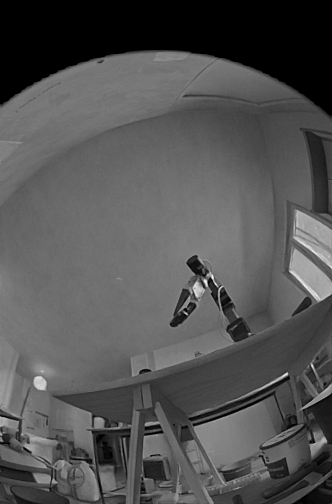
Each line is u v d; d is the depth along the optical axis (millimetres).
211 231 1900
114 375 4003
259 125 790
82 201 1411
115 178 1316
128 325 2817
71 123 466
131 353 3403
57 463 937
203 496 182
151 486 944
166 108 661
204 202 1629
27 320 2351
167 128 961
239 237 1988
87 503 592
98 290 2248
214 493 344
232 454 1699
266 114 535
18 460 407
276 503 113
